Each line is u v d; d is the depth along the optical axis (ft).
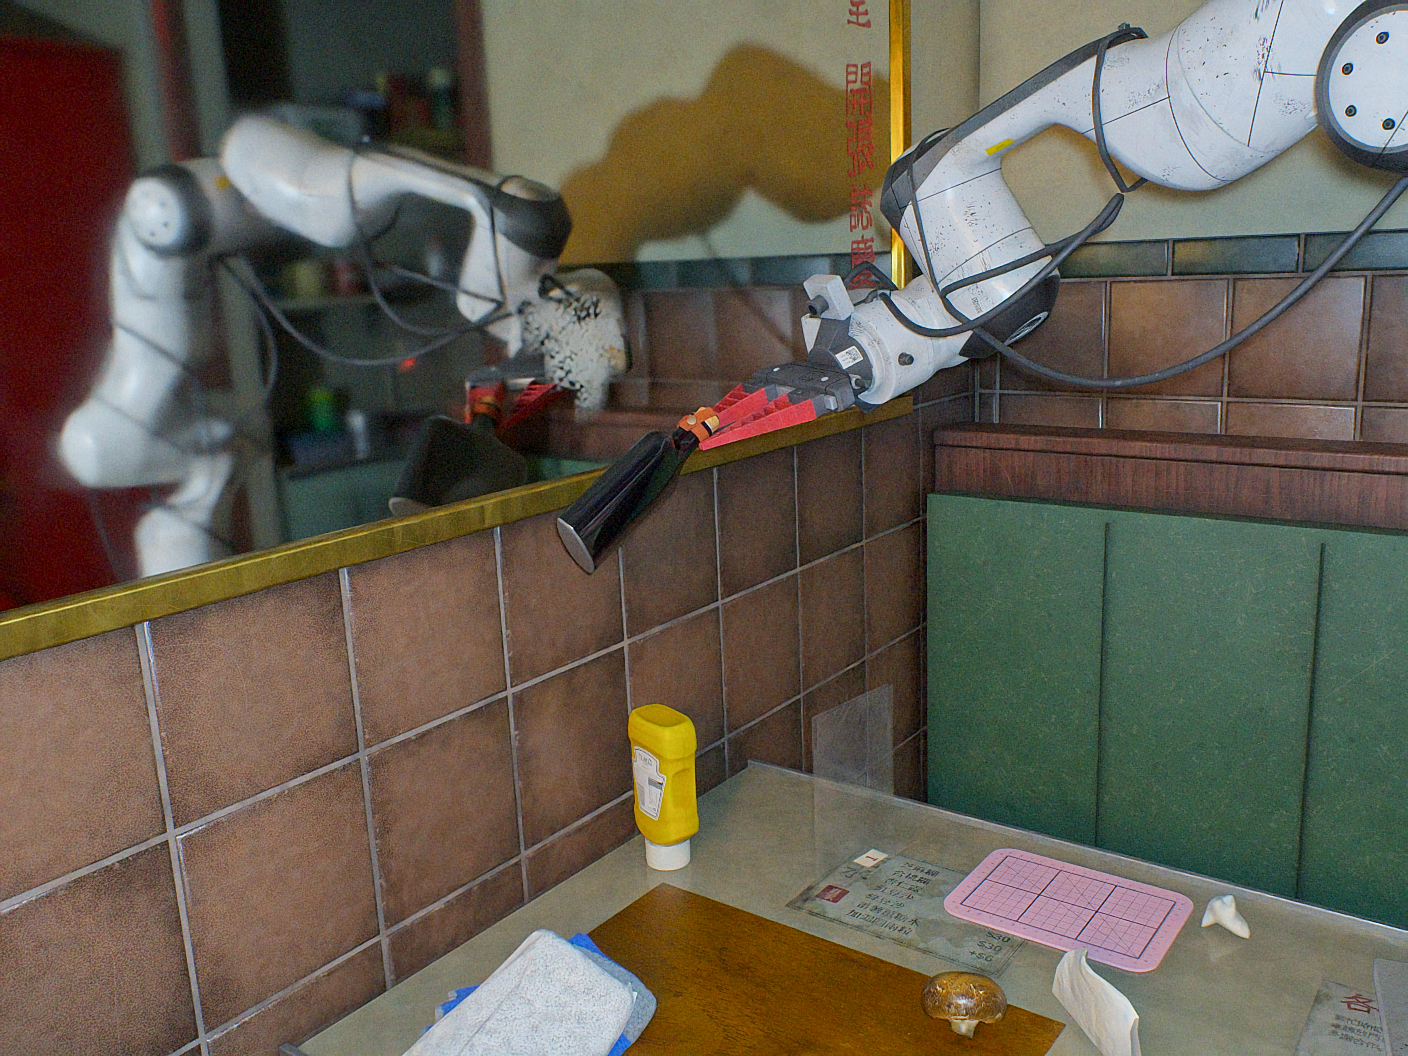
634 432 3.659
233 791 2.721
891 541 5.163
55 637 2.296
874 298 3.464
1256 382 4.959
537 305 3.277
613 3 3.398
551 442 3.374
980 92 5.407
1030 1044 2.768
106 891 2.505
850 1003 2.948
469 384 3.110
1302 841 4.597
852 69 4.454
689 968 3.122
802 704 4.716
